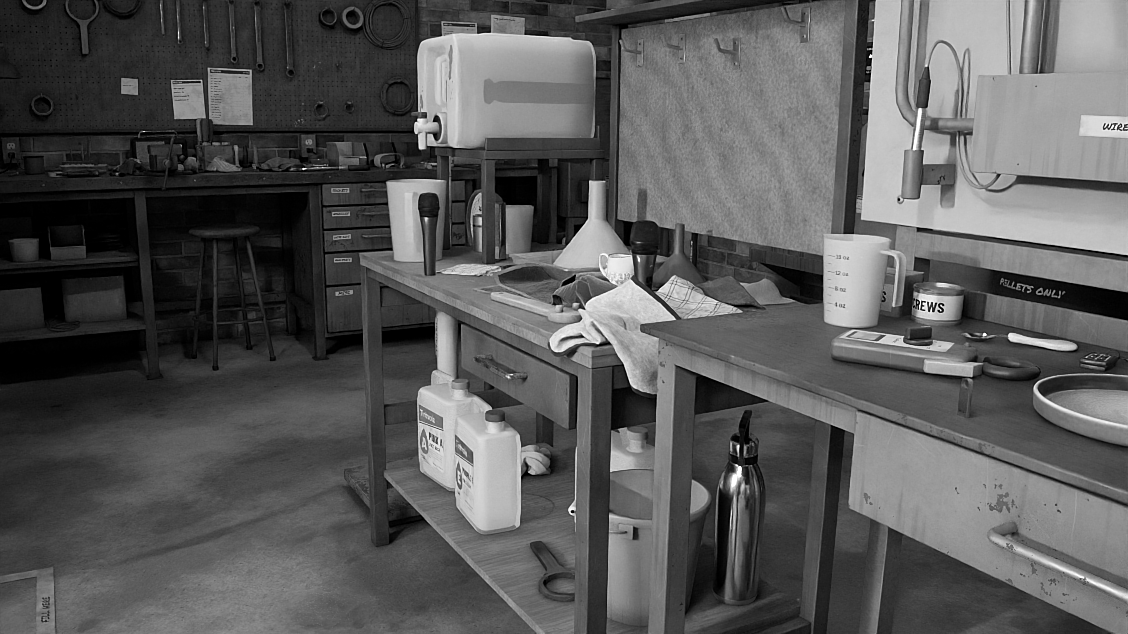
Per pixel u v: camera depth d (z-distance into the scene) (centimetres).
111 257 393.6
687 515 130.7
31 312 387.9
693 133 194.7
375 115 497.5
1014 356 110.1
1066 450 77.5
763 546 250.9
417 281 198.2
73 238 406.2
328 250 431.7
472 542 203.0
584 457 141.2
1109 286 116.6
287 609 214.7
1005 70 124.6
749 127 179.1
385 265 216.3
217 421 349.4
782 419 360.5
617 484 184.0
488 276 199.9
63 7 414.2
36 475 292.1
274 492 283.2
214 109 455.9
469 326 177.4
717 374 116.2
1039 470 75.2
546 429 267.5
